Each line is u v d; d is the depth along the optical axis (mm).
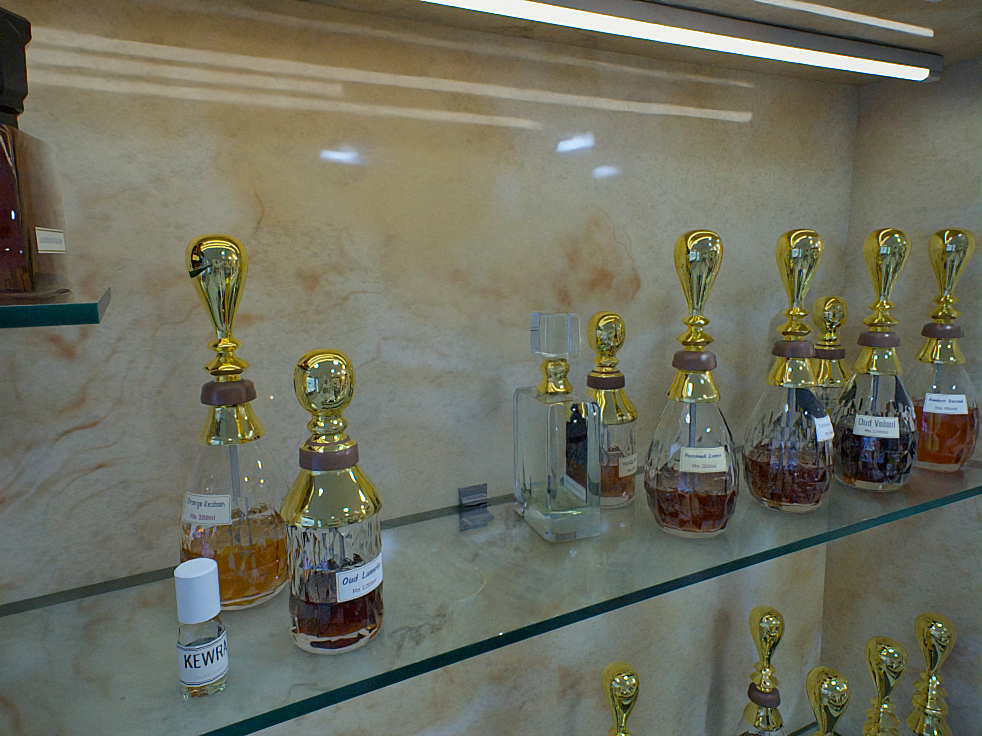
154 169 497
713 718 886
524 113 634
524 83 629
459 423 647
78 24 465
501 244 641
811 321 872
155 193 499
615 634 783
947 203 775
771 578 905
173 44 492
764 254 814
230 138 517
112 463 510
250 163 526
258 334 547
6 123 375
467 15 562
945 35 658
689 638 844
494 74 614
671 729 850
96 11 469
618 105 683
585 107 665
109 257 491
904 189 814
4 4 446
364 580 412
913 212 807
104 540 515
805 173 827
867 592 905
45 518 495
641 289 731
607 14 522
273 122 530
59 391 488
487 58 608
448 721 688
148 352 511
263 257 540
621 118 687
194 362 527
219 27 504
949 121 766
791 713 965
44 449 489
